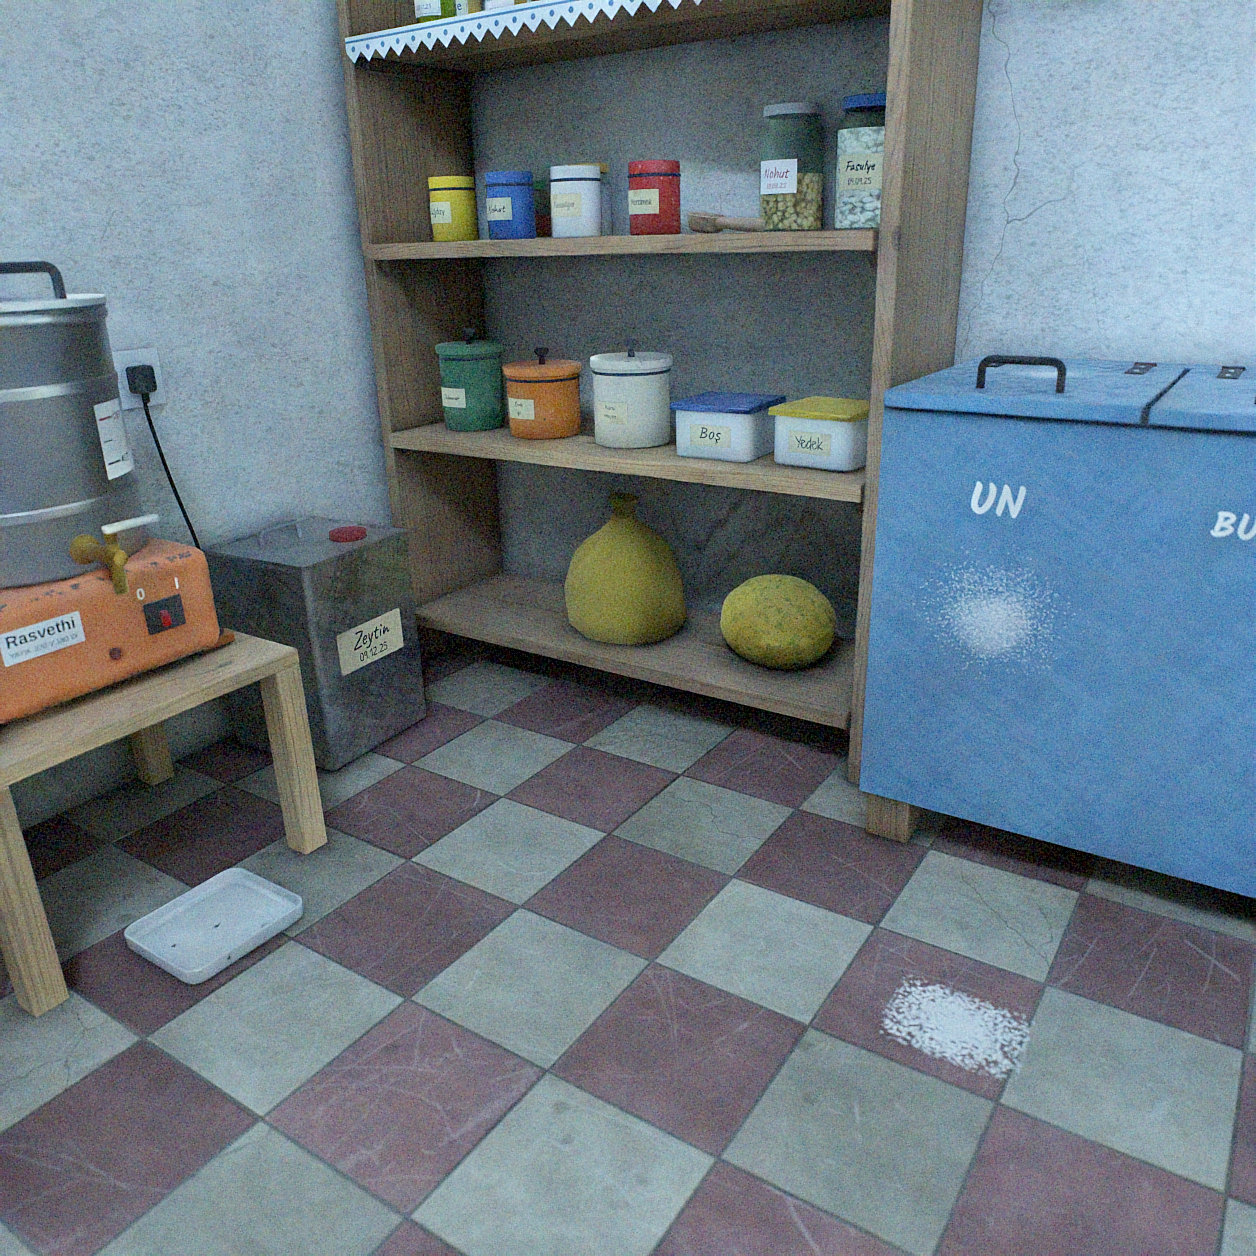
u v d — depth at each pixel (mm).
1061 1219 855
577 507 2055
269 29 1579
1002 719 1251
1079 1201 871
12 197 1317
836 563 1774
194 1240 855
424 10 1592
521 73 1811
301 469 1789
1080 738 1203
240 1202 890
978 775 1292
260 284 1652
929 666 1283
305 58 1643
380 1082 1019
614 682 1940
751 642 1642
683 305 1780
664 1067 1029
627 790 1555
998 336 1506
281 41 1601
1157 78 1296
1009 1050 1036
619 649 1776
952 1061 1026
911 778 1348
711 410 1534
